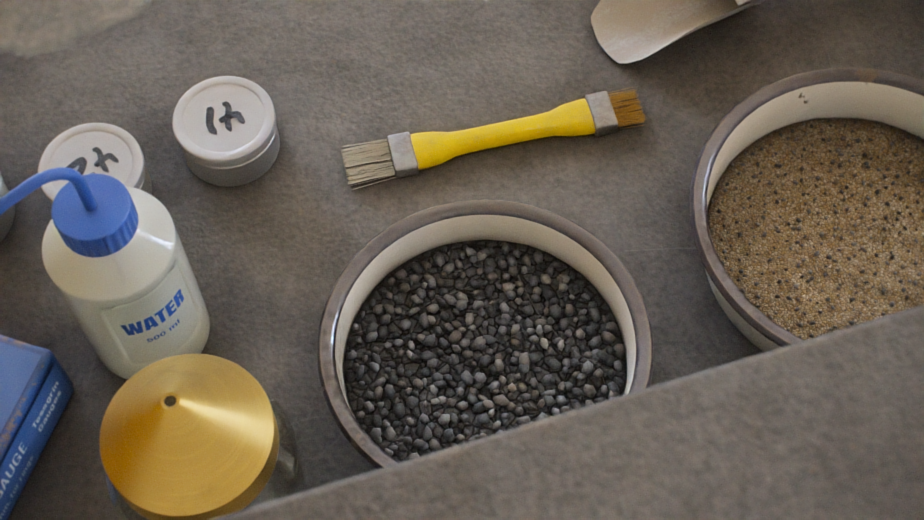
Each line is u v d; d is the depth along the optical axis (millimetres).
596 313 872
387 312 875
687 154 957
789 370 516
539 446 503
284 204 940
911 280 887
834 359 518
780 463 499
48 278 916
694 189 875
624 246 925
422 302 877
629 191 944
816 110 938
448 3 1016
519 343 866
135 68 991
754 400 510
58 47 1000
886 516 490
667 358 888
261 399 705
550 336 866
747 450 502
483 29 1005
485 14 1011
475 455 501
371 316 876
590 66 990
